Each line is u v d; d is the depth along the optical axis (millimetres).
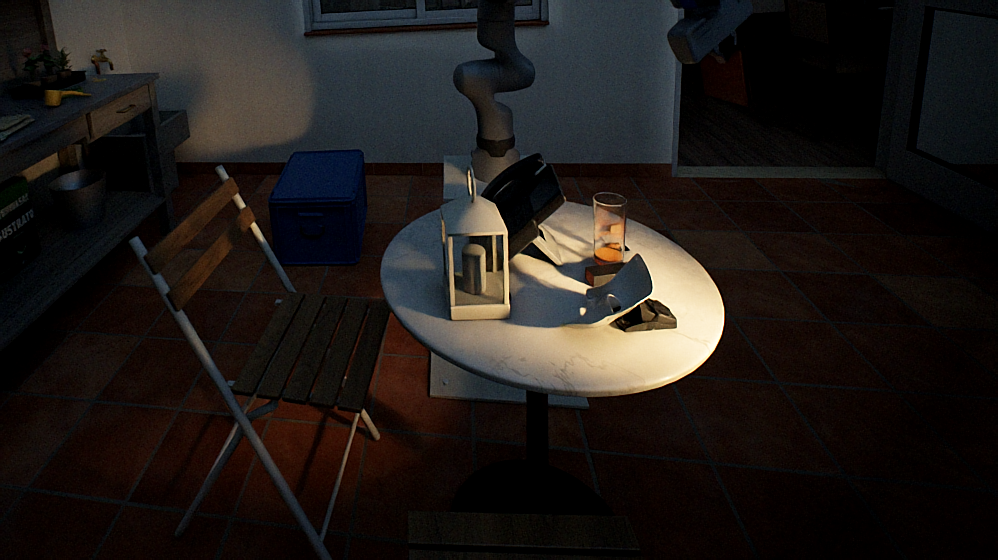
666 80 3026
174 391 1874
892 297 2043
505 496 1407
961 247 2299
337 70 3377
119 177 3234
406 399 1766
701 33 1121
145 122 2800
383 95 3354
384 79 3332
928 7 2619
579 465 1505
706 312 998
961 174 2489
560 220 1349
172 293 1205
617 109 3108
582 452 1542
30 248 2327
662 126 3080
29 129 2001
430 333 1001
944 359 1751
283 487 1232
